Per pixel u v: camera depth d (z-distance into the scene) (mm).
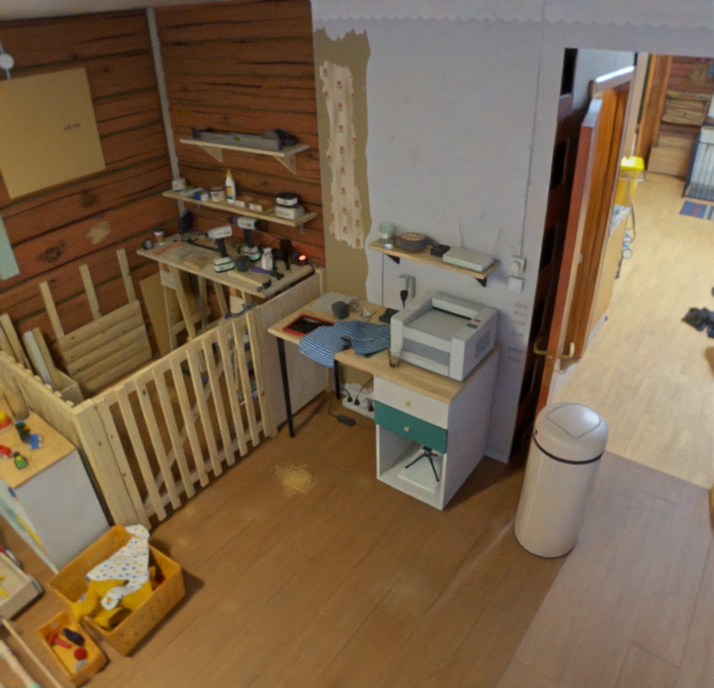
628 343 4028
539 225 2354
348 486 2968
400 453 3081
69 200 3214
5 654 1666
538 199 2305
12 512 2545
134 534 2457
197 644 2217
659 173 7808
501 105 2216
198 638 2240
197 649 2198
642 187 7227
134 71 3283
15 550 2618
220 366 2797
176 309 4075
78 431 2247
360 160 2762
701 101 7313
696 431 3191
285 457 3168
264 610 2353
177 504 2800
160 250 3578
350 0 2388
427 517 2770
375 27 2382
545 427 2248
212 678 2093
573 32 1924
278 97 2967
